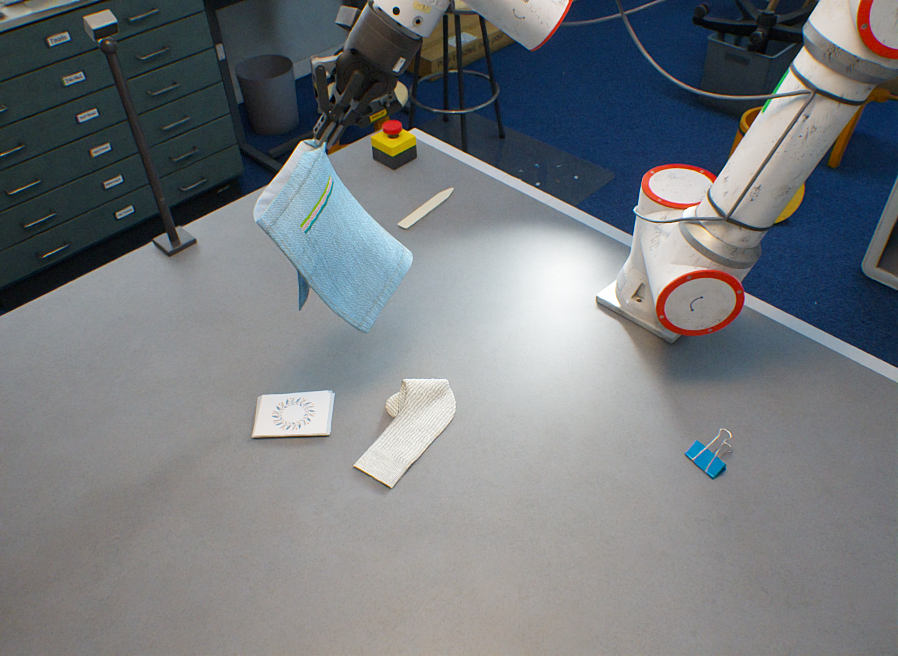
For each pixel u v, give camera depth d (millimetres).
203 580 982
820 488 1045
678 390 1180
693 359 1225
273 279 1408
